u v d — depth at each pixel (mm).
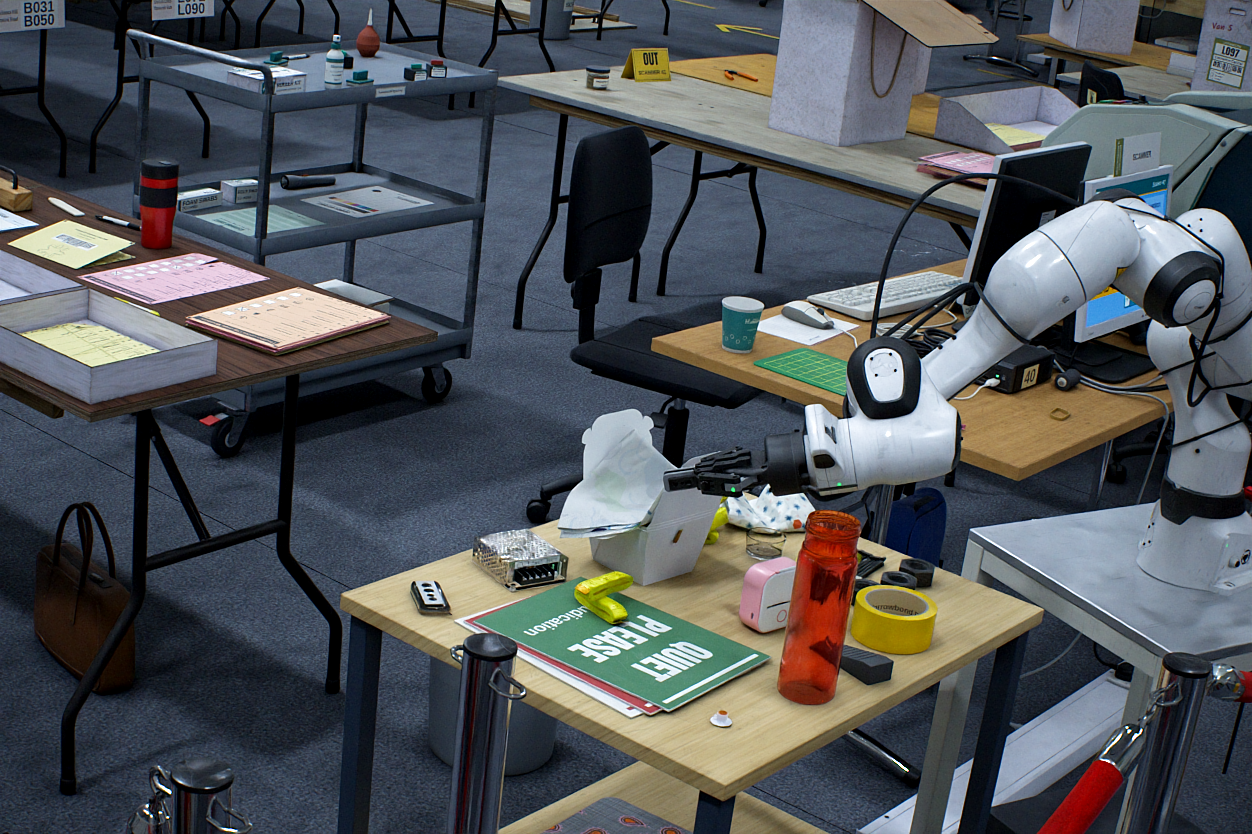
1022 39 8370
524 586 2576
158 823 1689
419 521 4726
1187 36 12692
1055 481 5473
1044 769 3808
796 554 2780
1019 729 3954
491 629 2433
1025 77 12350
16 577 4185
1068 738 3937
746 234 7688
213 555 4412
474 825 1963
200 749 3614
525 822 2918
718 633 2514
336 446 5119
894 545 4052
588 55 11190
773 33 12822
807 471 2401
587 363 4632
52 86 8954
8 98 8628
